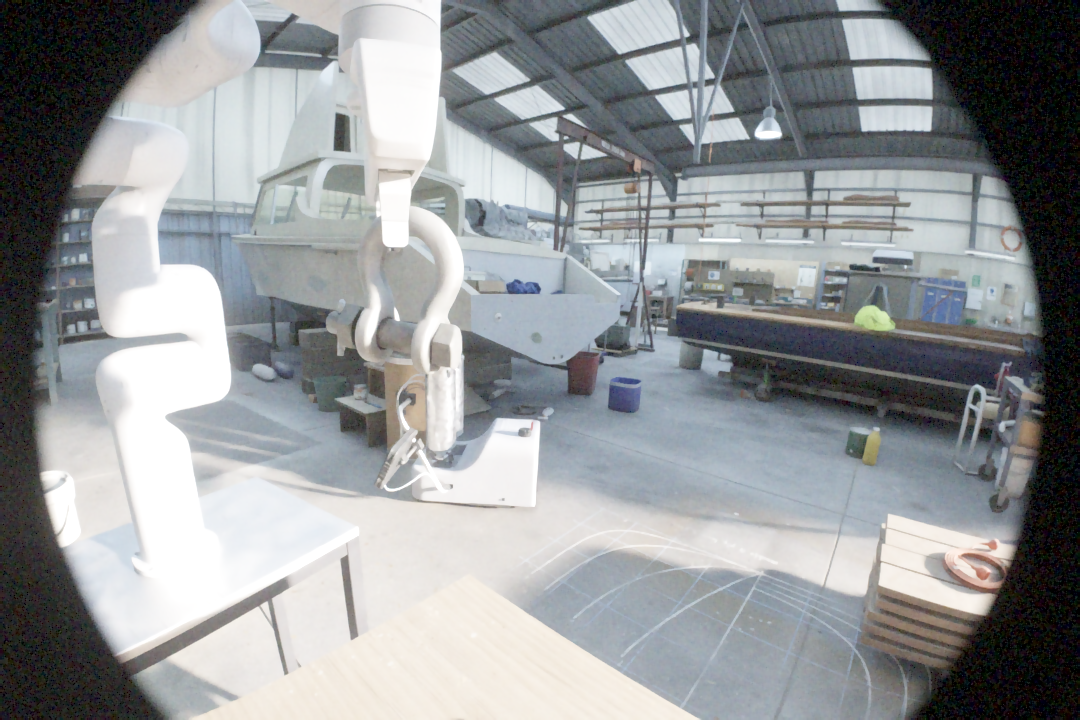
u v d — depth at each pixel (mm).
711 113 9744
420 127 239
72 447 2469
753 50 7286
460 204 5497
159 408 526
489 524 2078
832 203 10317
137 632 433
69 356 5150
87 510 1822
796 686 1207
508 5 7319
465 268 3637
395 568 1722
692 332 4932
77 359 4995
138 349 516
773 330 4188
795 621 1485
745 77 8023
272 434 3025
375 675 378
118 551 570
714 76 8346
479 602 485
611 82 9330
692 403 4356
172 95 400
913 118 7775
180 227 7563
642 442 3235
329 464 2618
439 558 1805
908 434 3613
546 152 13677
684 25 7068
